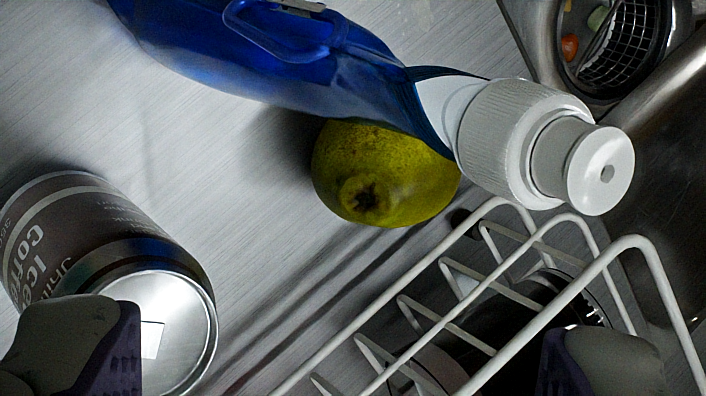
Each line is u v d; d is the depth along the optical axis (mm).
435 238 558
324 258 524
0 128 420
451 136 260
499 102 250
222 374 513
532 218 591
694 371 521
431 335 479
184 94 459
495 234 580
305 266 520
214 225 486
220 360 510
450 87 259
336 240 525
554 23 813
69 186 405
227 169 481
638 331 673
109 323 109
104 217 370
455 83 260
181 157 467
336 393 482
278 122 488
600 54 924
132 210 389
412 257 554
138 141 454
